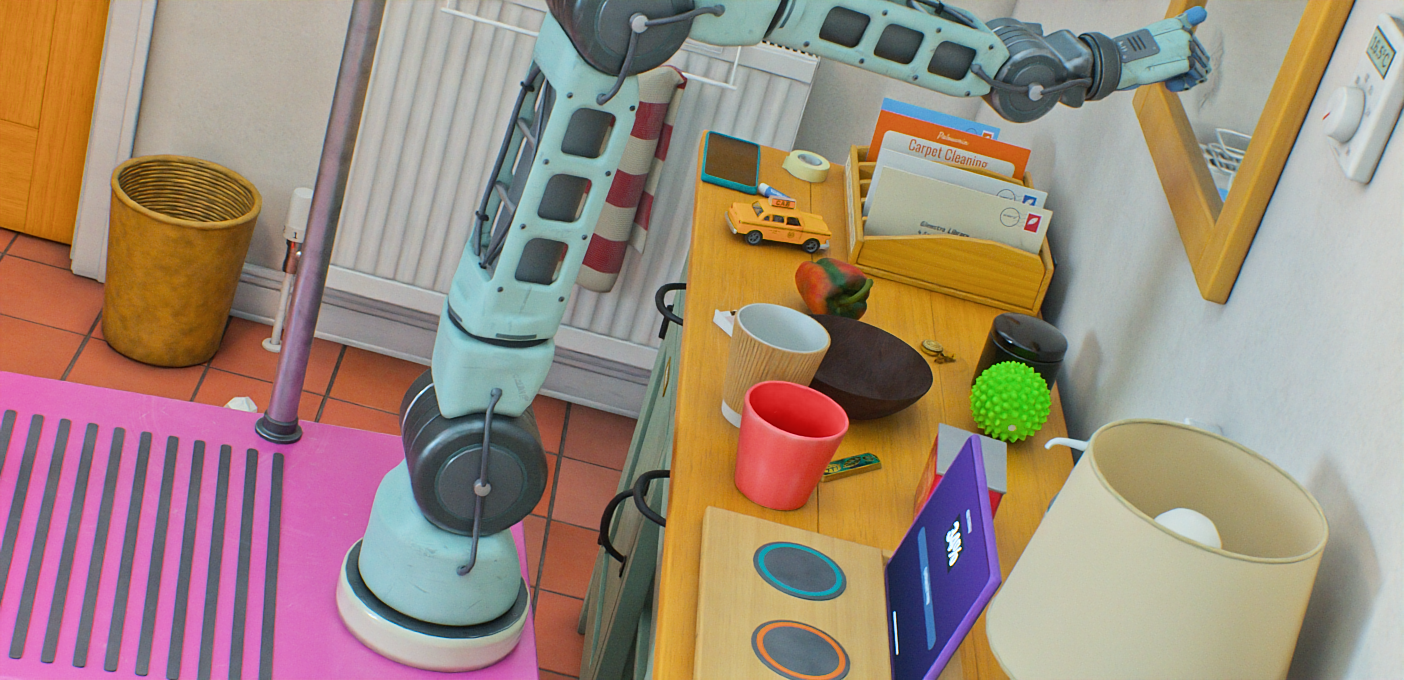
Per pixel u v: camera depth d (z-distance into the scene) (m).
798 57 3.578
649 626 2.822
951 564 2.046
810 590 2.135
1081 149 2.976
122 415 2.451
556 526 3.654
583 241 2.066
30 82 3.860
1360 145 1.919
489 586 2.198
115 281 3.696
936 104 3.747
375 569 2.205
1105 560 1.694
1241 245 2.196
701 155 3.028
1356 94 1.933
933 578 2.077
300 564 2.304
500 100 3.631
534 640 2.300
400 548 2.173
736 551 2.163
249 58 3.753
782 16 2.019
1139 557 1.677
